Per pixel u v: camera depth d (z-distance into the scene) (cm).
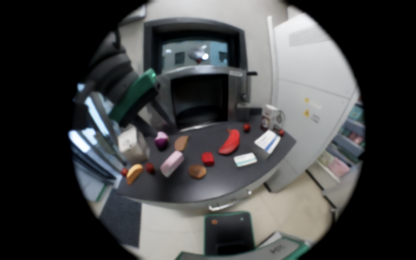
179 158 22.2
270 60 31.8
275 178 62.1
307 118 25.3
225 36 20.2
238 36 18.3
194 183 17.6
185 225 33.8
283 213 30.2
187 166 22.3
